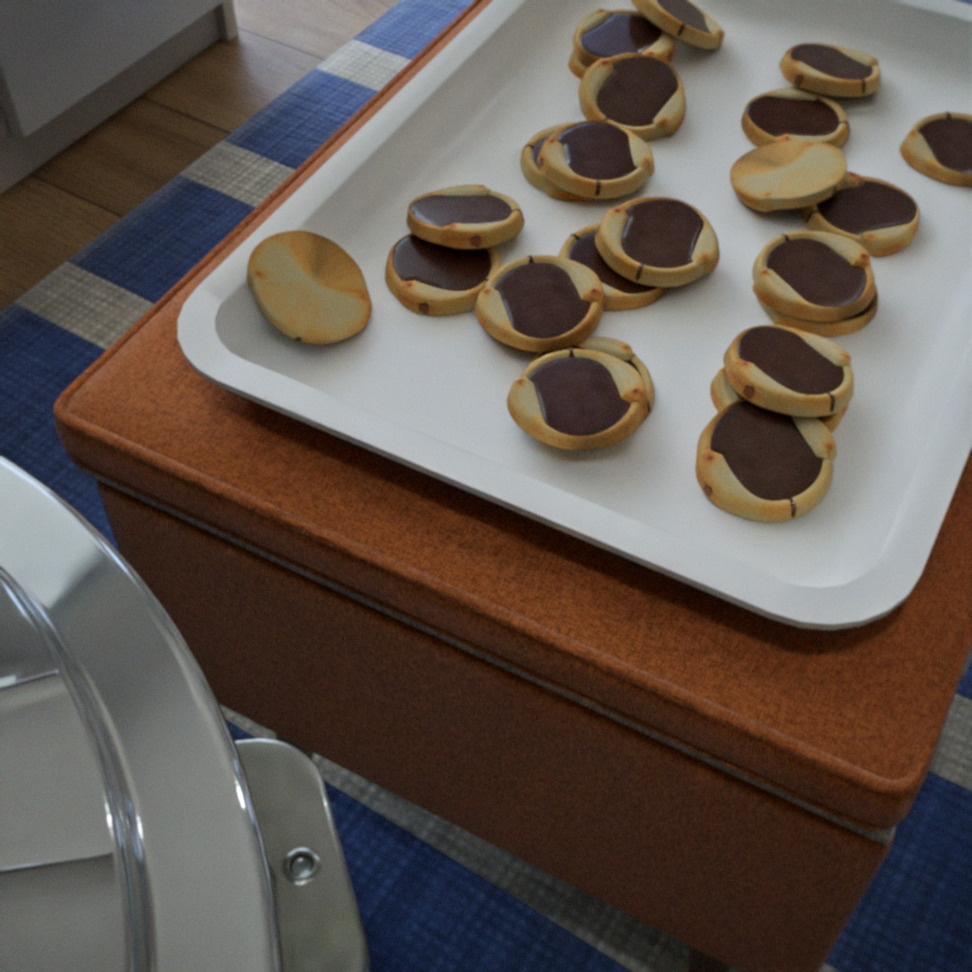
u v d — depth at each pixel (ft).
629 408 1.741
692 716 1.544
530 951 2.508
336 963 1.005
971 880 2.600
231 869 0.978
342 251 1.933
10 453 3.349
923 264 2.019
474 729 1.888
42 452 3.354
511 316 1.871
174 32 4.311
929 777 2.753
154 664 1.096
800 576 1.627
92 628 1.120
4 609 1.082
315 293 1.875
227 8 4.586
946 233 2.069
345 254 1.934
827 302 1.880
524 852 2.095
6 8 3.683
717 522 1.683
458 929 2.536
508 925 2.542
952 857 2.633
